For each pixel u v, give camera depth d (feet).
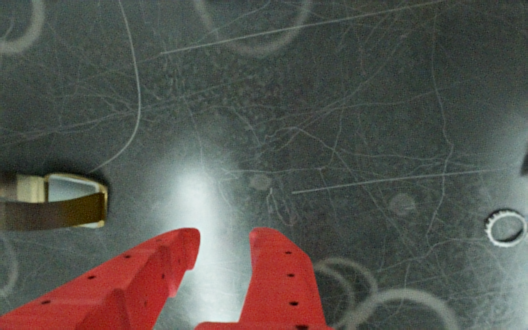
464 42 0.621
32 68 0.719
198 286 0.811
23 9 0.690
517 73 0.624
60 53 0.705
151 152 0.738
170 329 0.851
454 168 0.679
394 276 0.751
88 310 0.223
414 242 0.726
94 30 0.686
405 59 0.638
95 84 0.714
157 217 0.776
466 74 0.634
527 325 0.746
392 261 0.742
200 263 0.794
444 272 0.736
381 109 0.665
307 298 0.227
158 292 0.301
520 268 0.716
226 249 0.778
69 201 0.710
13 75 0.728
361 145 0.687
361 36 0.636
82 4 0.676
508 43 0.614
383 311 0.775
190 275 0.805
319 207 0.729
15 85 0.733
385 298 0.766
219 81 0.685
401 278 0.750
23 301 0.878
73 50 0.701
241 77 0.678
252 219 0.753
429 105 0.654
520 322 0.746
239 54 0.668
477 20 0.610
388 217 0.718
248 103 0.690
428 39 0.626
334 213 0.729
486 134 0.656
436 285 0.745
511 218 0.692
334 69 0.656
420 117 0.661
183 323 0.842
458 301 0.749
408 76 0.645
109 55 0.695
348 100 0.668
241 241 0.769
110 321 0.240
